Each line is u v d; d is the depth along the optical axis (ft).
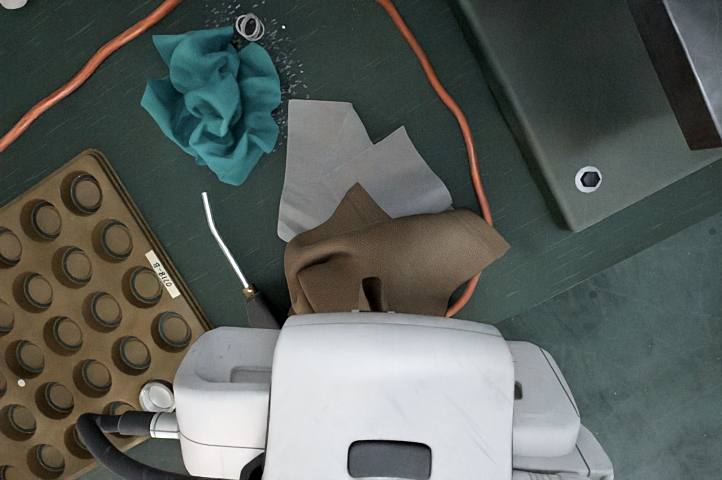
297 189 1.298
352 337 0.341
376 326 0.352
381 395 0.334
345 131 1.249
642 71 1.085
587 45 1.084
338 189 1.263
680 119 0.661
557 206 1.179
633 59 1.082
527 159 1.215
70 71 1.305
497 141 1.252
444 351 0.336
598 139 1.120
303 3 1.225
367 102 1.259
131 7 1.260
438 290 1.315
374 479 0.337
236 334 0.753
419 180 1.244
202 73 1.169
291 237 1.314
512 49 1.098
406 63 1.233
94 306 1.433
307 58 1.250
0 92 1.331
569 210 1.158
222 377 0.632
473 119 1.246
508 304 1.331
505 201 1.279
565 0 1.070
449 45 1.216
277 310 1.388
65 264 1.415
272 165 1.310
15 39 1.300
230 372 0.650
